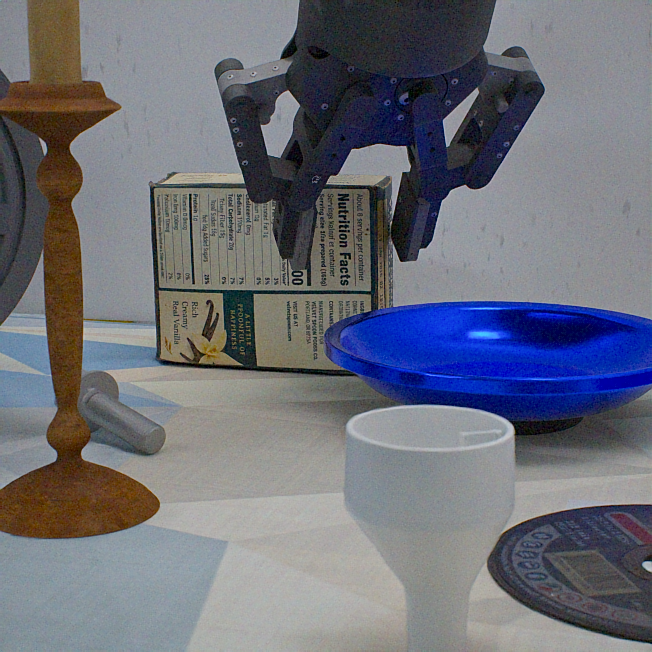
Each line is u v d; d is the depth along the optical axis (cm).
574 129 73.1
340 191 67.0
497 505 36.8
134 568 45.1
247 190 62.1
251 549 46.7
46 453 56.9
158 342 70.8
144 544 47.2
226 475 54.2
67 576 44.5
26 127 47.2
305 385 67.3
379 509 36.6
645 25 70.6
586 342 66.2
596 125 72.5
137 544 47.2
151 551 46.6
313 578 44.4
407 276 76.6
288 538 47.7
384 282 68.3
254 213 68.2
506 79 62.0
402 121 61.5
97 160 79.9
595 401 56.2
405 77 56.6
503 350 67.2
